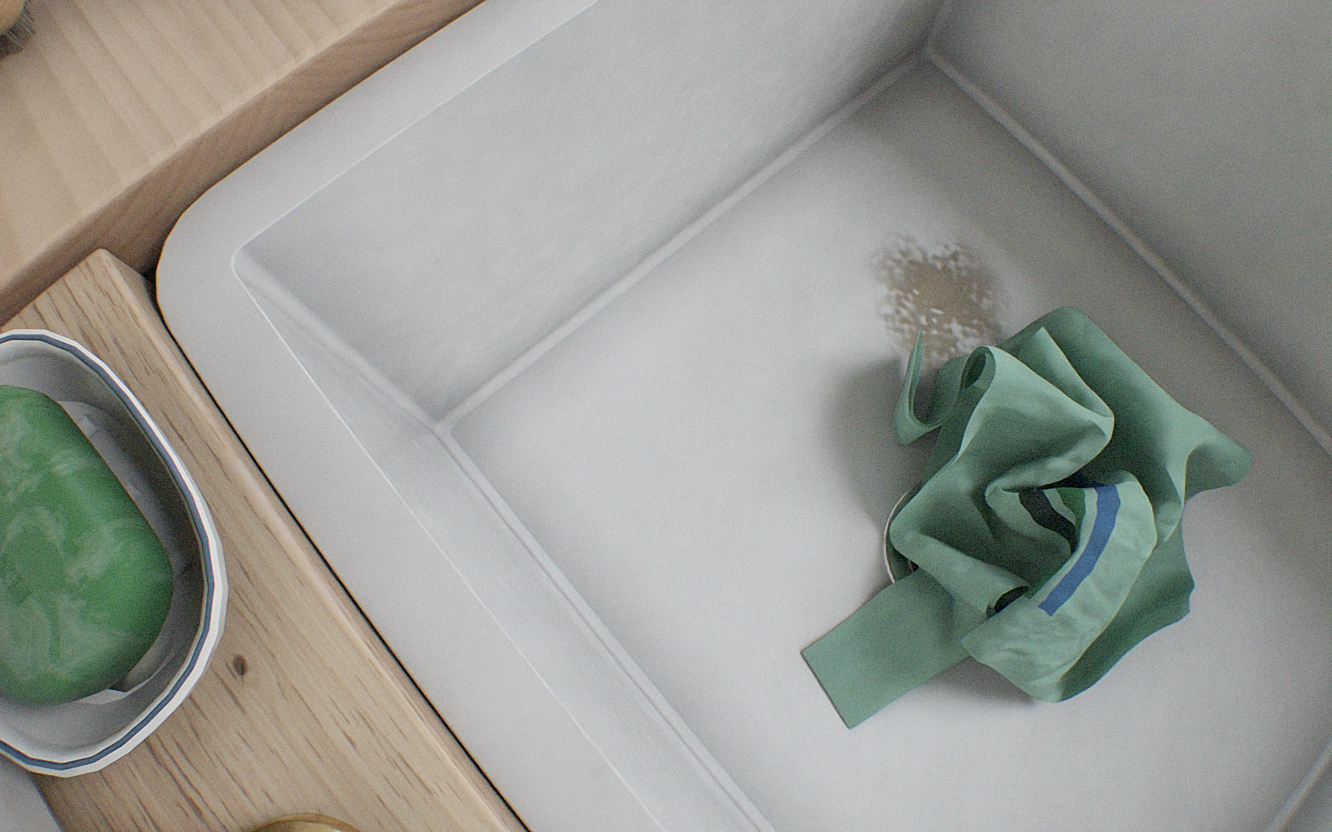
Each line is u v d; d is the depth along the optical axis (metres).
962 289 0.492
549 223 0.370
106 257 0.229
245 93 0.234
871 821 0.405
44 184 0.224
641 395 0.469
